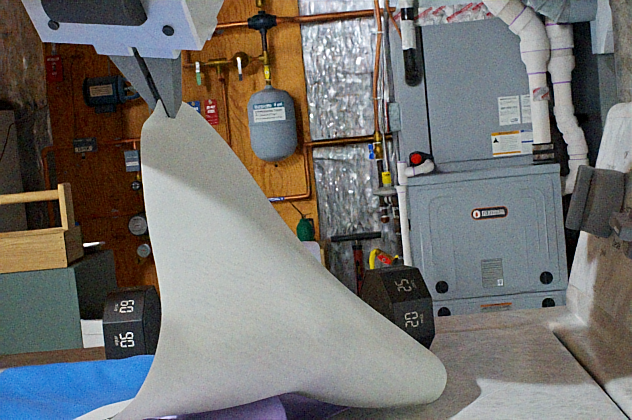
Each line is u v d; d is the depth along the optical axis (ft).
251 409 1.876
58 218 15.833
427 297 2.518
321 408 2.188
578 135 12.456
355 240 15.373
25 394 2.293
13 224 14.506
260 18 14.879
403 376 2.052
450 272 12.412
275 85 15.437
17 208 14.626
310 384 1.872
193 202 1.950
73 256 8.596
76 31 1.845
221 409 1.889
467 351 2.634
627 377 2.243
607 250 2.696
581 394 2.147
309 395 2.000
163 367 1.639
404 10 12.367
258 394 1.805
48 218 15.840
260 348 1.773
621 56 3.337
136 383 2.286
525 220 12.318
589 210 2.650
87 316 8.399
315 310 1.911
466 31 12.633
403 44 12.431
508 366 2.440
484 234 12.354
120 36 1.825
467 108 12.713
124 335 2.604
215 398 1.749
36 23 1.856
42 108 15.697
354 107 15.490
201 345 1.691
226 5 15.368
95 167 15.665
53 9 1.743
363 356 1.955
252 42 15.397
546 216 12.302
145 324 2.624
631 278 2.424
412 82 12.557
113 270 9.560
